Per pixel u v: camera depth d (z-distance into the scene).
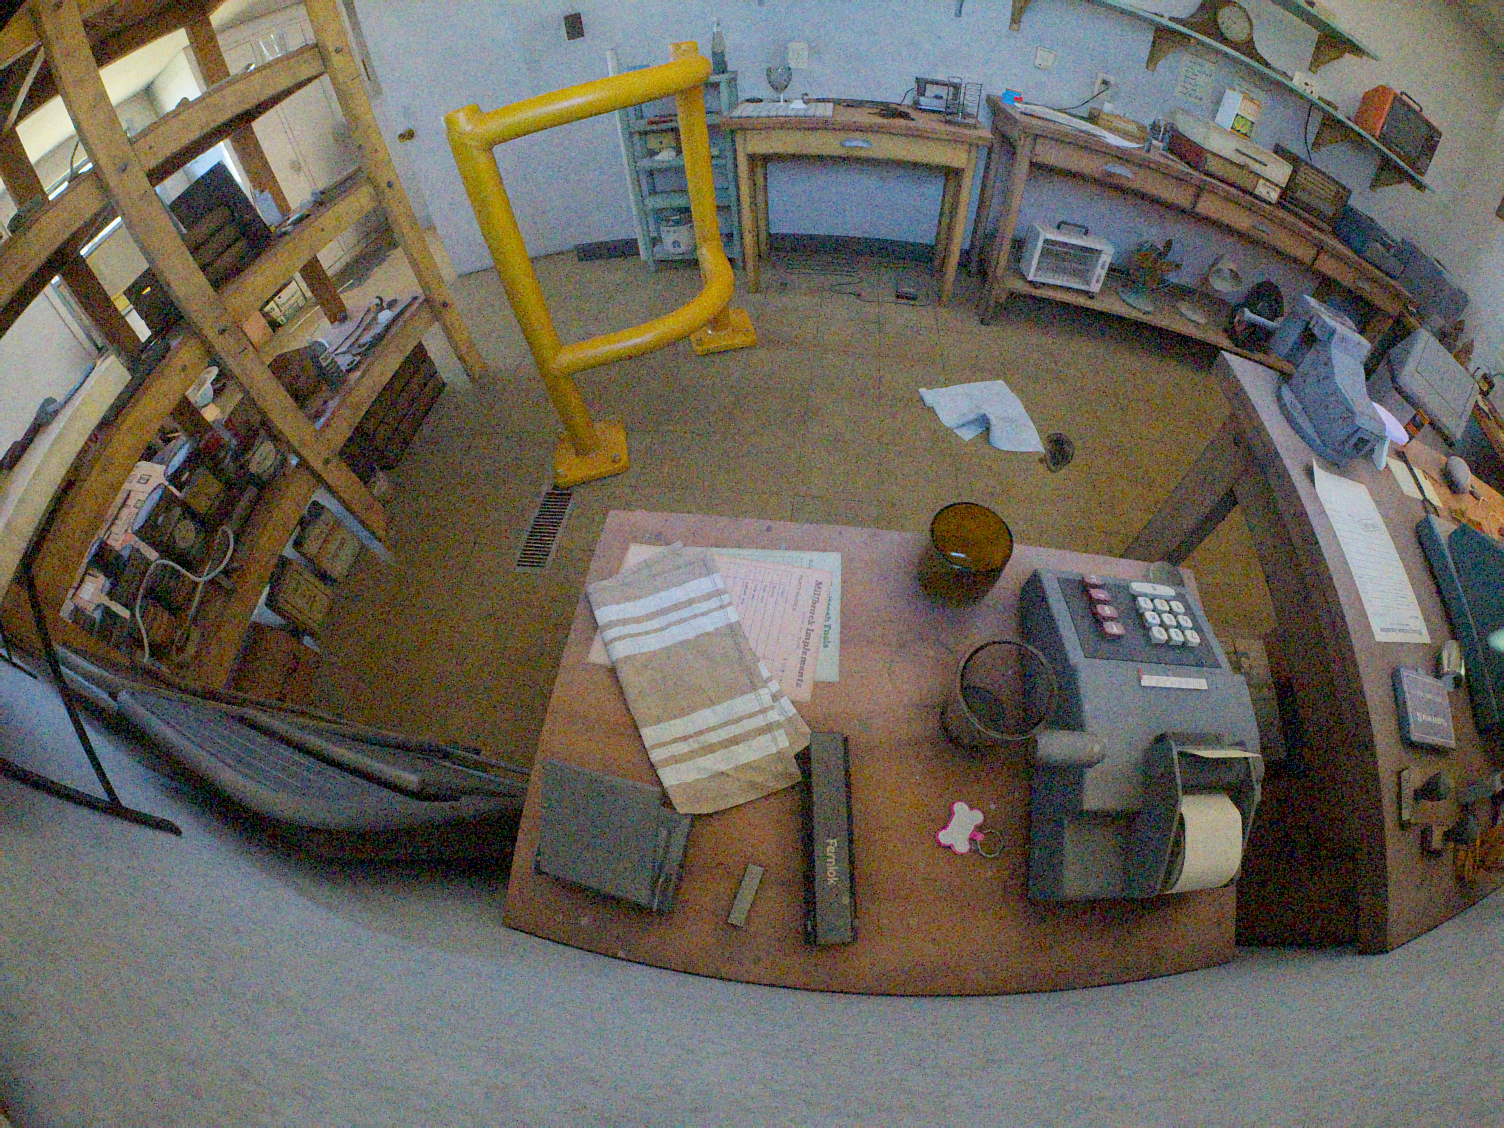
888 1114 0.150
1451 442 0.831
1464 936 0.123
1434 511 0.380
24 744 0.115
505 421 1.686
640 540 0.565
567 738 0.467
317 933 0.195
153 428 0.608
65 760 0.158
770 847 0.420
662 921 0.392
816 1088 0.176
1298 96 0.738
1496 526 0.372
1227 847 0.267
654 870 0.382
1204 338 1.603
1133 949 0.353
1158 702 0.350
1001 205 1.775
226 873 0.201
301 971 0.143
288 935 0.171
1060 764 0.278
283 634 1.132
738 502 1.464
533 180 1.920
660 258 2.058
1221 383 0.504
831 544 0.554
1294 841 0.585
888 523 1.416
